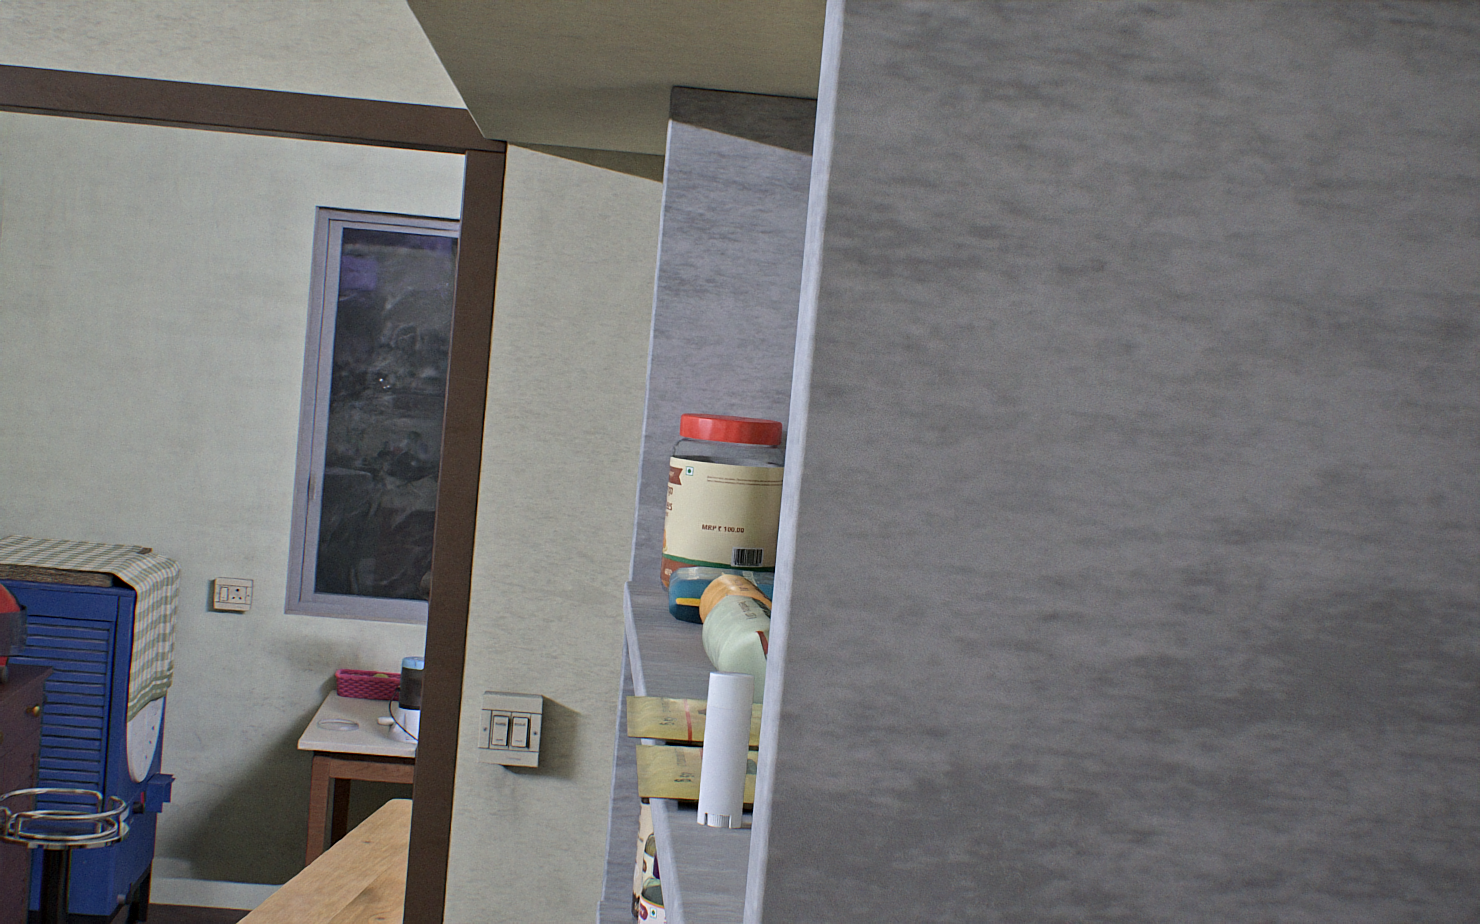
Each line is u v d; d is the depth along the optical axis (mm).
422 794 2850
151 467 6351
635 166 2818
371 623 6421
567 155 2812
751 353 1951
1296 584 633
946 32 616
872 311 620
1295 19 622
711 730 1043
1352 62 624
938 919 633
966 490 625
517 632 2847
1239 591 632
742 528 1852
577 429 2835
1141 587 630
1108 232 623
